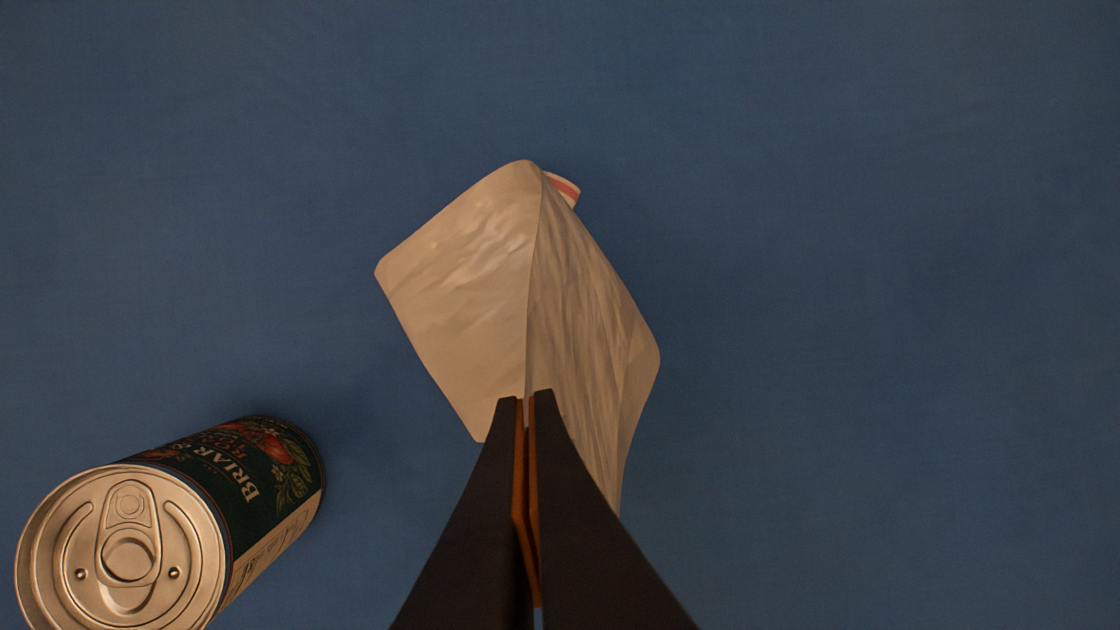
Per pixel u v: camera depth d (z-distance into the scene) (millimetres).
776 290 308
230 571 199
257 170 300
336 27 304
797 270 309
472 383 284
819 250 309
